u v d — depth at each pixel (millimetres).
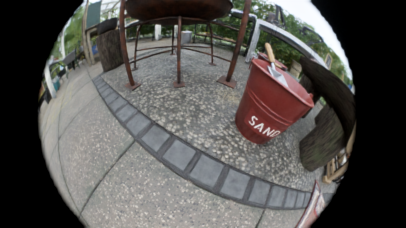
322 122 190
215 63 853
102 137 261
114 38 486
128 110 370
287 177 224
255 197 194
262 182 227
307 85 374
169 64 725
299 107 149
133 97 427
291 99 152
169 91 481
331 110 132
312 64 252
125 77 560
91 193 106
